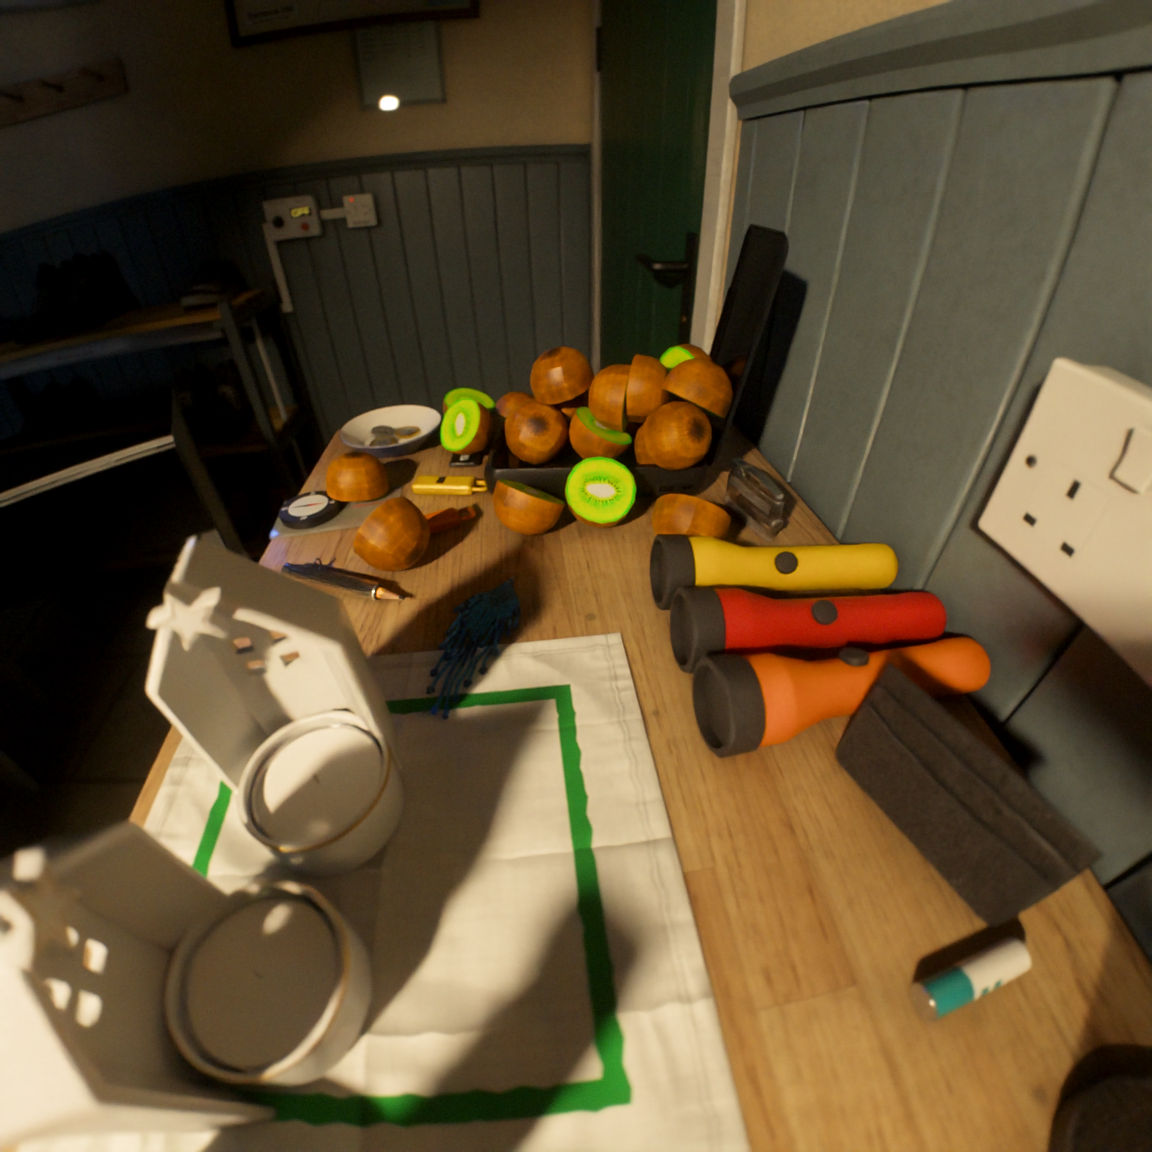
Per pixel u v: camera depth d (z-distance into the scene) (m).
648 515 0.427
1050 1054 0.140
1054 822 0.151
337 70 1.150
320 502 0.433
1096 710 0.203
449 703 0.280
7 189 1.122
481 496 0.456
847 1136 0.132
